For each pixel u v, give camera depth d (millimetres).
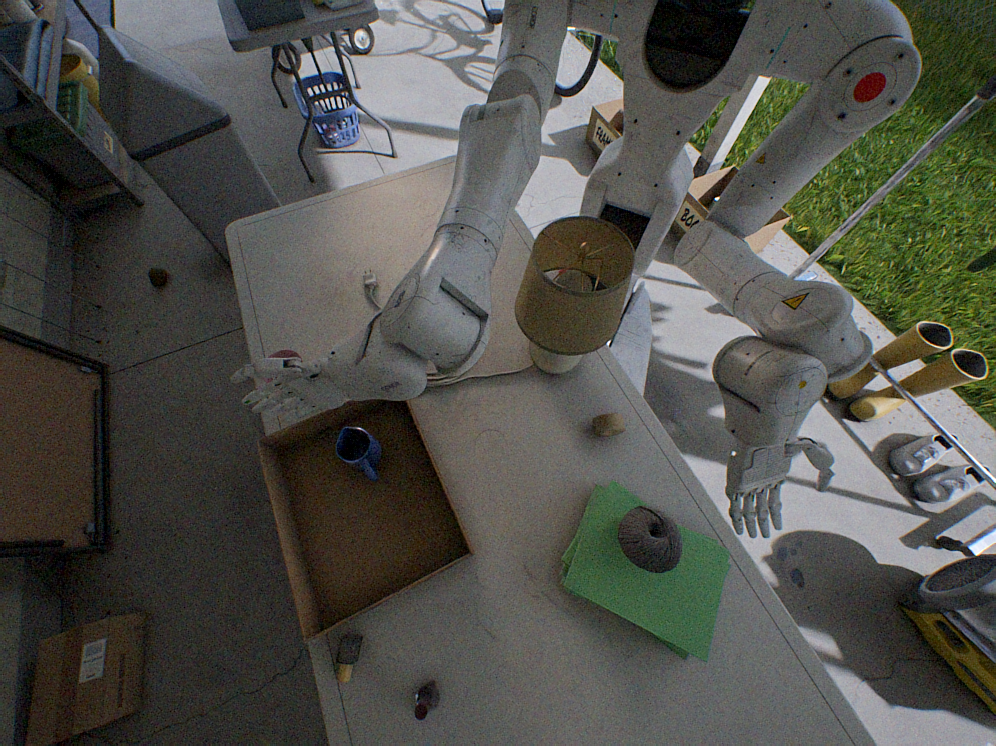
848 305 389
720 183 1958
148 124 1308
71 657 1111
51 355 1496
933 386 1349
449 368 416
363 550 671
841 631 1234
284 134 2387
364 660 607
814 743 557
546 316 586
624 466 735
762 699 580
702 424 1541
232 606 1286
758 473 500
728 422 494
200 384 1646
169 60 1428
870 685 1172
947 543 1309
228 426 1562
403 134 2370
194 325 1778
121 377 1665
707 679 591
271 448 727
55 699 1070
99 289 1877
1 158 1734
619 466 735
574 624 625
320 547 674
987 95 973
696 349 1689
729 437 1516
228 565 1340
